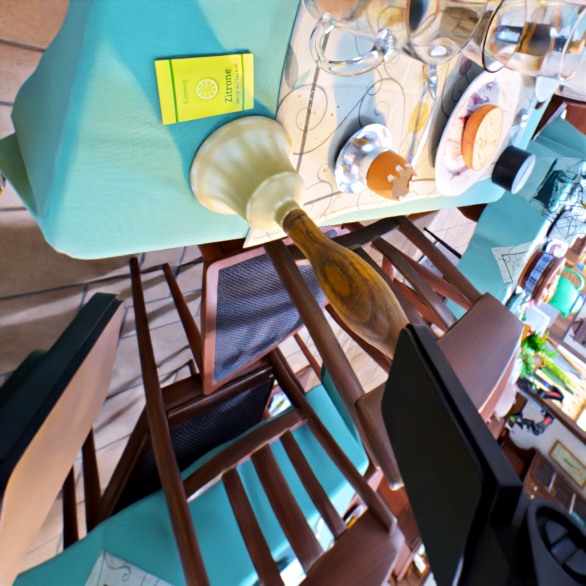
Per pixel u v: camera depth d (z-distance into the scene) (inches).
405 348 3.58
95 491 32.37
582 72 19.43
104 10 6.08
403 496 133.90
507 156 23.21
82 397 2.62
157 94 7.19
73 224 7.07
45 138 7.77
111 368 3.23
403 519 126.61
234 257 26.44
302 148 10.62
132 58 6.62
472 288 24.66
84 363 2.50
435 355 3.31
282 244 21.41
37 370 2.29
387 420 3.63
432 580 125.60
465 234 124.05
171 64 7.07
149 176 7.75
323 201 12.36
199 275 48.15
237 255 26.59
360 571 21.93
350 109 11.43
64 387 2.27
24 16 26.36
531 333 57.91
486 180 23.82
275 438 28.86
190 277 47.21
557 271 52.51
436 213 97.92
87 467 33.86
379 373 119.63
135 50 6.61
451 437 2.68
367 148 11.74
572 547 2.13
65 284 36.28
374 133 12.72
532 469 166.88
